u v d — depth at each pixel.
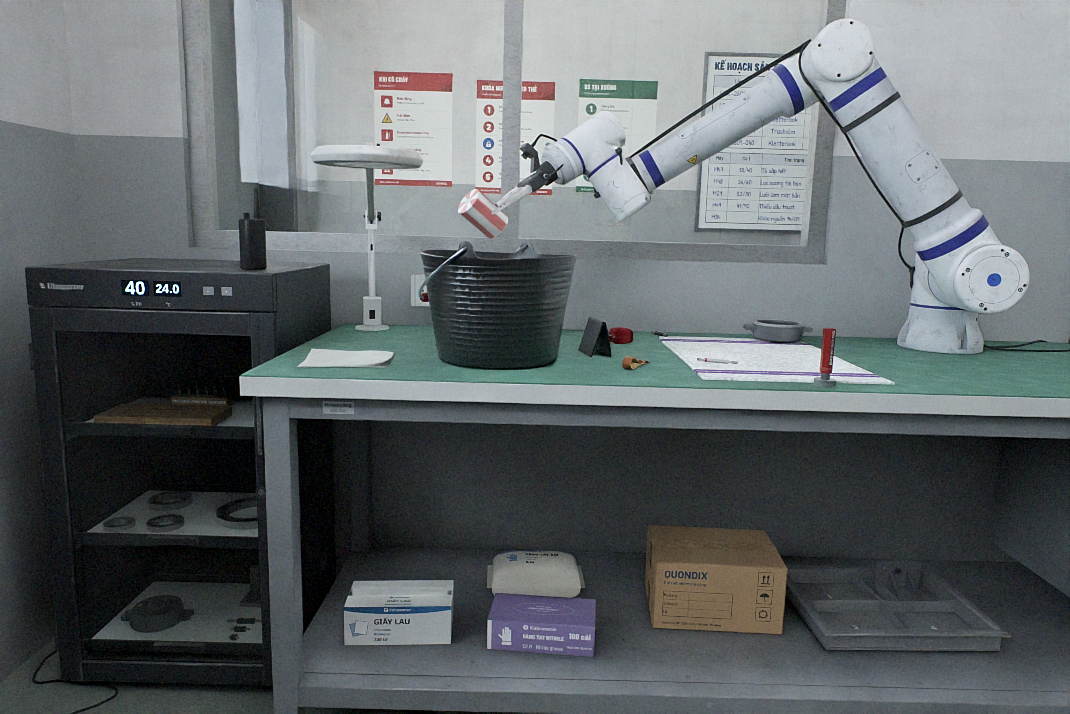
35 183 1.918
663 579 1.770
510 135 2.095
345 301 2.143
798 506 2.244
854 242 2.114
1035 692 1.581
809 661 1.671
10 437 1.851
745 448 2.214
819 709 1.541
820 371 1.434
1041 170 2.080
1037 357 1.858
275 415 1.438
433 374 1.448
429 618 1.688
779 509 2.246
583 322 2.153
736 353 1.768
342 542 2.265
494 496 2.240
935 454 2.217
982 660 1.694
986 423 1.440
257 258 1.725
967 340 1.874
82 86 2.046
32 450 1.933
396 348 1.733
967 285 1.693
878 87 1.676
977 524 2.253
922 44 2.025
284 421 1.440
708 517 2.250
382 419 1.440
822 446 2.213
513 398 1.401
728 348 1.840
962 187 2.088
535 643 1.672
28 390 1.912
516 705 1.540
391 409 1.437
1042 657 1.713
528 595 1.786
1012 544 2.048
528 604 1.743
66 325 1.656
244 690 1.834
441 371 1.479
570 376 1.465
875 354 1.836
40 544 1.974
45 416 1.691
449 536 2.261
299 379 1.395
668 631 1.780
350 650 1.665
